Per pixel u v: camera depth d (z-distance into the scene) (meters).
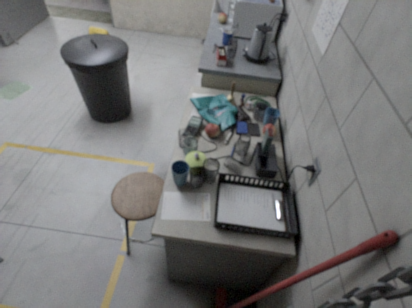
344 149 0.793
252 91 1.767
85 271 1.597
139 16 3.867
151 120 2.604
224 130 1.469
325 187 0.882
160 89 2.985
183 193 1.161
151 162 2.232
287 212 1.132
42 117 2.506
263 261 1.170
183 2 3.647
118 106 2.413
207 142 1.395
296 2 1.615
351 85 0.805
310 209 0.978
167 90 2.982
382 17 0.693
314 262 0.886
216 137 1.428
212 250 1.145
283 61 1.738
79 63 1.967
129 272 1.613
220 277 1.435
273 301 1.254
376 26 0.715
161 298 1.529
